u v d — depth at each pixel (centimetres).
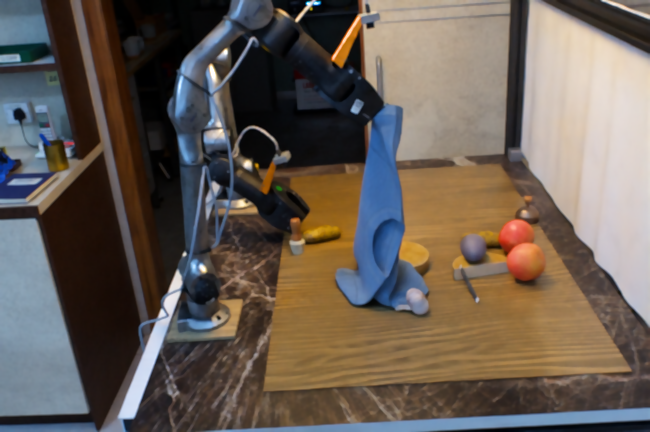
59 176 232.1
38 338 230.6
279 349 137.0
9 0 242.6
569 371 124.7
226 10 569.4
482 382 124.1
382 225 145.9
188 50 625.0
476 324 140.0
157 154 451.6
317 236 176.3
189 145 131.6
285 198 173.7
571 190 176.6
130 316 286.3
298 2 574.1
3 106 255.4
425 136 254.2
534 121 205.5
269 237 183.3
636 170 136.6
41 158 250.7
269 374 130.0
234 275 166.0
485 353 131.2
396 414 118.1
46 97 257.1
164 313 153.3
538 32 196.8
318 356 134.0
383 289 146.6
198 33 578.3
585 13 147.0
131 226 280.4
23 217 211.4
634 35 124.0
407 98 248.4
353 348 135.6
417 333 138.6
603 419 116.2
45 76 253.7
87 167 249.5
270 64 608.3
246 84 595.3
